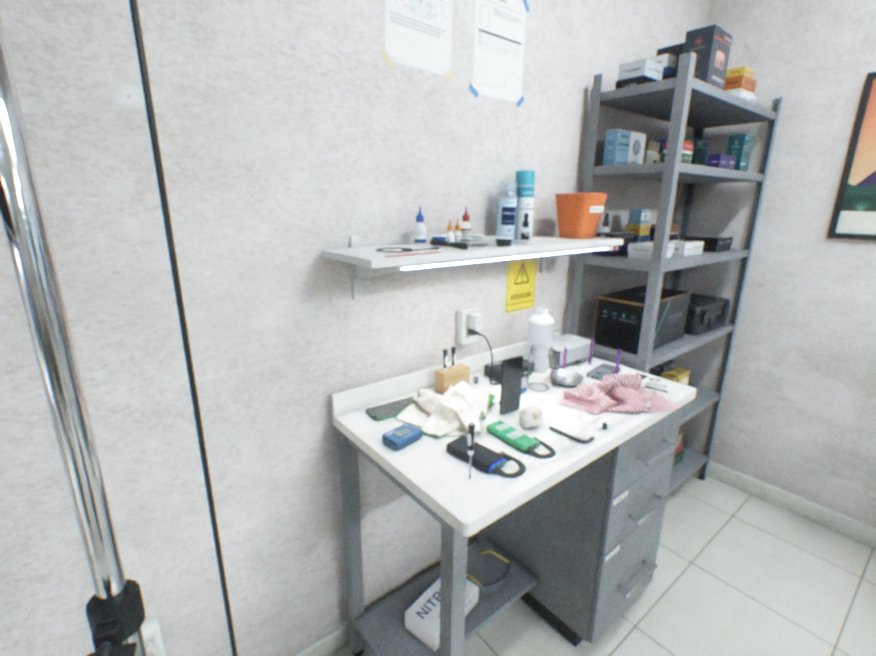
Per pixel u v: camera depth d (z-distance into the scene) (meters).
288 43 0.963
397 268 0.963
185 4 0.837
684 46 1.529
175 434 0.991
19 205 0.353
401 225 1.246
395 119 1.163
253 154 0.967
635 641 1.480
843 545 1.908
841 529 1.968
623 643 1.473
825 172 1.828
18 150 0.347
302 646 1.351
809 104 1.833
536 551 1.514
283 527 1.218
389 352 1.317
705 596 1.653
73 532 0.908
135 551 0.991
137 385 0.923
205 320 0.979
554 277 1.747
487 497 0.877
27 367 0.807
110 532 0.449
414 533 1.558
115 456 0.926
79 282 0.827
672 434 1.432
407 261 0.970
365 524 1.404
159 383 0.948
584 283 1.889
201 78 0.878
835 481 1.966
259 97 0.950
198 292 0.958
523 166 1.502
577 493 1.334
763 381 2.121
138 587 0.484
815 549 1.884
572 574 1.402
